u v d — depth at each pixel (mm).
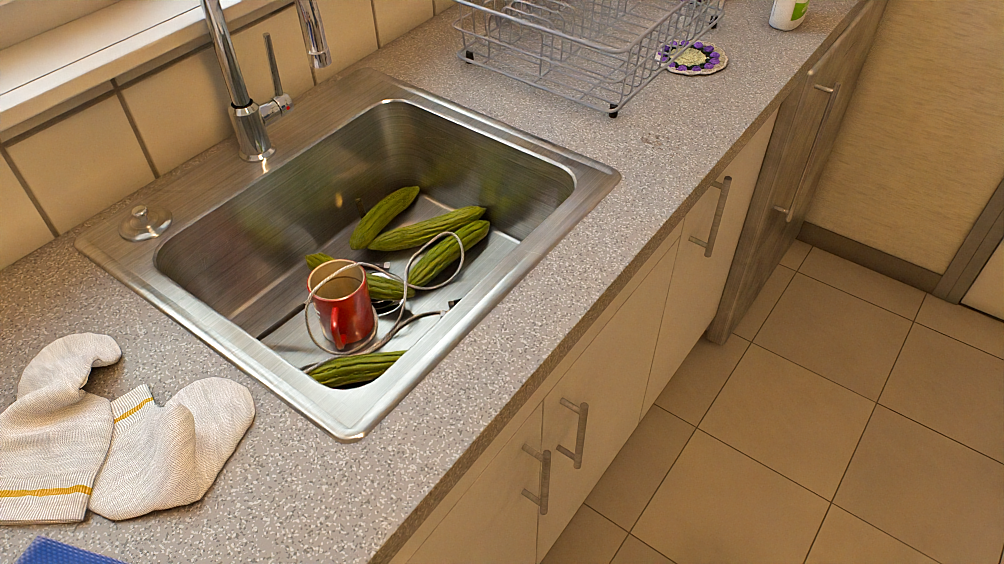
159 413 682
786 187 1598
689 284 1395
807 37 1252
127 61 861
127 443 696
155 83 939
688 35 1264
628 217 929
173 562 622
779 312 2011
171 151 1001
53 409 710
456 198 1186
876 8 1549
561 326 802
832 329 1965
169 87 957
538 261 873
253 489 669
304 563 620
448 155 1139
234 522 647
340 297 1036
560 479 1223
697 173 990
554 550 1548
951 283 1989
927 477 1654
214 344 786
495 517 1009
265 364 768
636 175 989
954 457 1689
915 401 1799
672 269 1230
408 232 1120
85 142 896
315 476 678
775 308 2021
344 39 1174
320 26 772
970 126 1728
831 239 2141
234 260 1013
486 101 1125
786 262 2149
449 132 1108
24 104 788
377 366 941
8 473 675
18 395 737
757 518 1592
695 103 1112
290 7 1061
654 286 1179
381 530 640
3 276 870
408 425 715
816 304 2030
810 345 1928
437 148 1146
